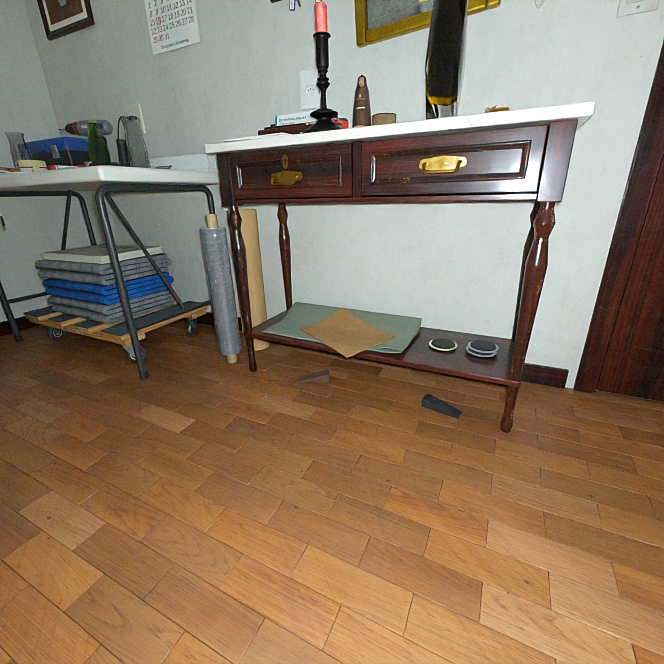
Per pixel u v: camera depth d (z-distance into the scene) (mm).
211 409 1137
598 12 879
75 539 712
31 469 902
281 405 1149
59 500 806
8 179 1198
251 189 1079
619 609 570
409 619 564
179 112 1531
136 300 1546
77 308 1551
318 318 1382
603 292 1060
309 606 586
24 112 1776
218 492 816
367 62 1144
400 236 1287
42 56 1784
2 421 1103
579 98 948
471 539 691
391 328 1252
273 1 1196
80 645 542
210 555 673
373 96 1170
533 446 936
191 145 1562
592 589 600
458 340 1194
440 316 1322
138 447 971
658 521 718
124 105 1655
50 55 1757
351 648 530
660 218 959
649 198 953
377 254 1350
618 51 886
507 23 961
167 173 1173
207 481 849
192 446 970
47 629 563
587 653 517
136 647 538
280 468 883
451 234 1207
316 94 1240
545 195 758
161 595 607
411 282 1328
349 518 742
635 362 1097
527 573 627
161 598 603
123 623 569
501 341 1177
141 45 1502
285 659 519
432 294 1308
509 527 713
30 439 1016
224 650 532
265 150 1049
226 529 725
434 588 607
